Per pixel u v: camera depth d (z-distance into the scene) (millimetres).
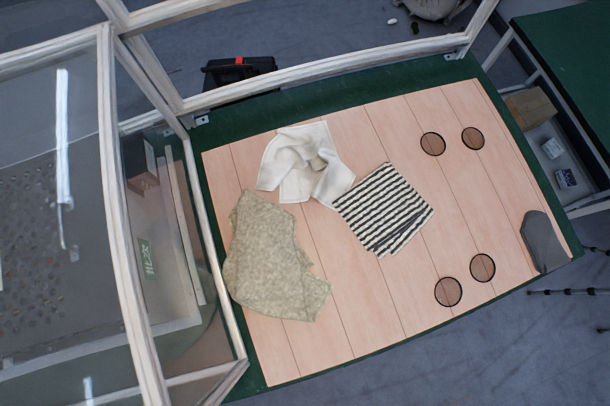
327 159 775
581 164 1719
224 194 807
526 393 1333
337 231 780
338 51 1943
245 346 696
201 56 1936
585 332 1417
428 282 741
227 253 762
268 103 892
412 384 1361
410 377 1372
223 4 509
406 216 775
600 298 1470
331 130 864
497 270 748
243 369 609
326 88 908
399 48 832
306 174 823
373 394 1350
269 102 893
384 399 1341
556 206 802
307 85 911
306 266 745
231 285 704
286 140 853
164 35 2007
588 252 1548
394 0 2066
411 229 773
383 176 806
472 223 786
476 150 851
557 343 1403
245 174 824
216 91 783
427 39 846
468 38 854
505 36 1109
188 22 2042
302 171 825
